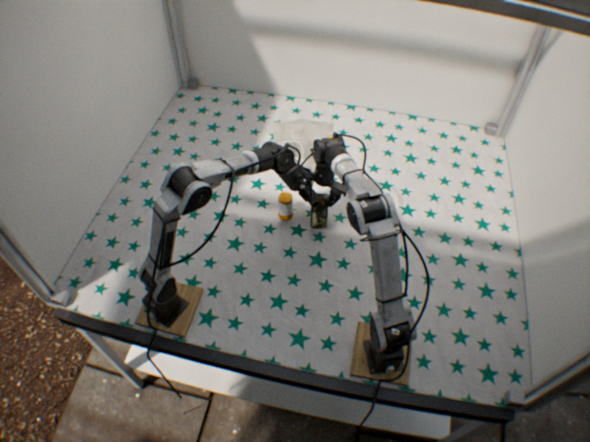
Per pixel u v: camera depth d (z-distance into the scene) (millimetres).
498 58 1364
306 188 1118
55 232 1137
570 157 999
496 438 1657
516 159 1401
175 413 1747
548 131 1158
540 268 1080
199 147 1524
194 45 1620
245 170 951
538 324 1024
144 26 1379
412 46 1419
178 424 1717
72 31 1031
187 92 1741
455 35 1345
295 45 1527
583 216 894
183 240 1266
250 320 1105
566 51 1073
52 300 1102
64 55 1025
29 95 935
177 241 1264
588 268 835
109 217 1321
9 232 907
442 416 1530
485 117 1564
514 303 1126
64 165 1126
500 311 1112
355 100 1657
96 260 1219
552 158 1109
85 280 1175
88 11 1073
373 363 1013
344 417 1539
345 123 1608
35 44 911
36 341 1943
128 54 1325
